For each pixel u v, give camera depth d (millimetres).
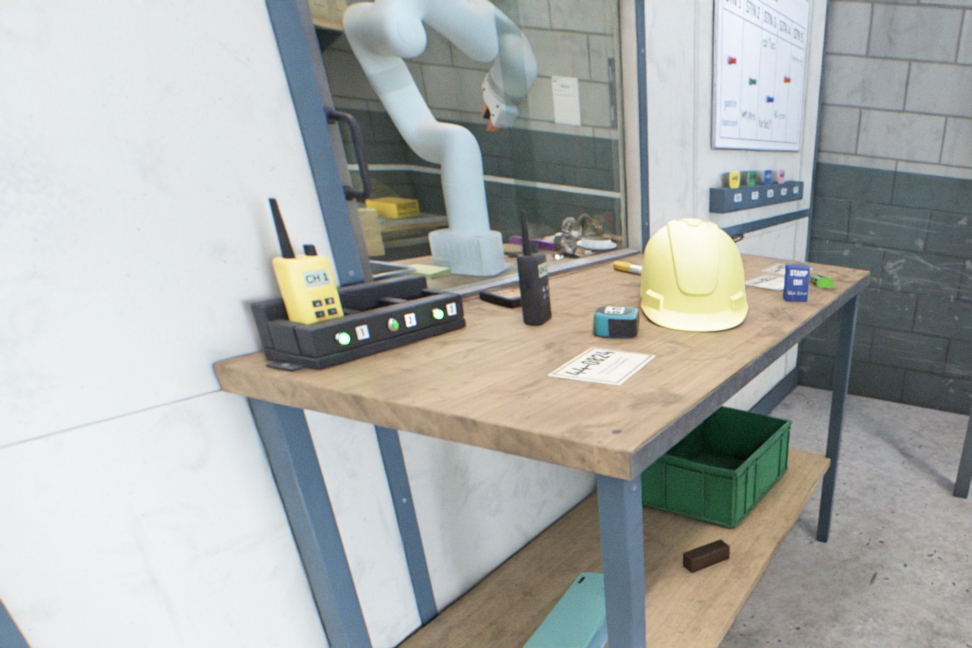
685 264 1191
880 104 3073
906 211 3244
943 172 3128
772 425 2019
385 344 960
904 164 3156
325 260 878
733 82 2149
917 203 3216
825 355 3673
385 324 953
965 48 2897
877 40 2967
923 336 3488
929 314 3431
